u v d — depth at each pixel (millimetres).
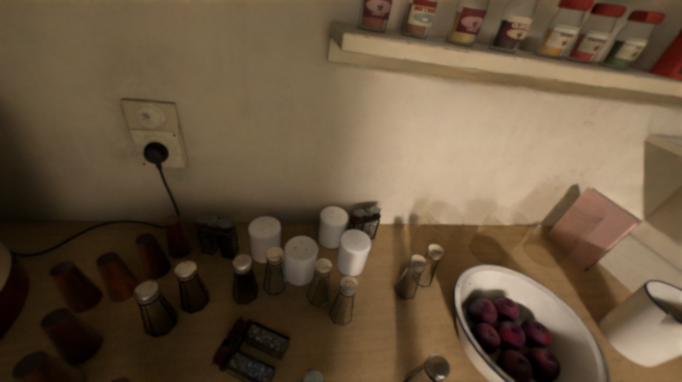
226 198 639
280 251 496
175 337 449
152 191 601
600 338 560
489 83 551
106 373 398
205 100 498
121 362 411
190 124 522
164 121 497
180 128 518
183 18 420
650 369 521
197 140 543
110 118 496
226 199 641
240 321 456
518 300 567
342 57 464
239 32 441
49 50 422
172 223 529
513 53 420
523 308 563
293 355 453
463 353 495
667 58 469
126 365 409
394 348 485
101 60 439
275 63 476
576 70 387
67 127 495
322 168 623
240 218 682
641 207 877
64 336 370
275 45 459
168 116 496
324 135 573
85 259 541
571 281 680
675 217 843
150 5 405
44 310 455
